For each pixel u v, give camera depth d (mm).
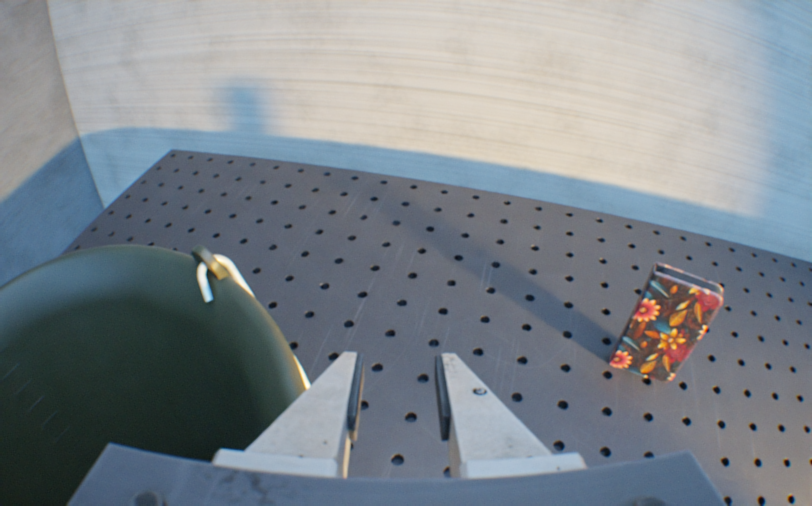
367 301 576
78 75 1024
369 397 473
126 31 910
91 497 54
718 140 768
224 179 788
